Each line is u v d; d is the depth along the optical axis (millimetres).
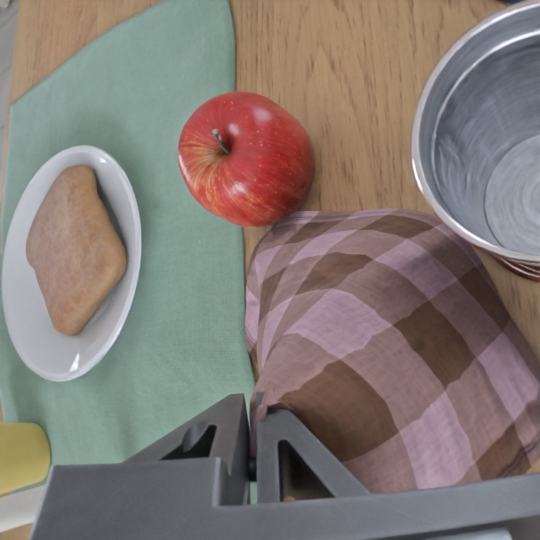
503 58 158
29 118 488
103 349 347
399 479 132
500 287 227
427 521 67
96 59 431
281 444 112
